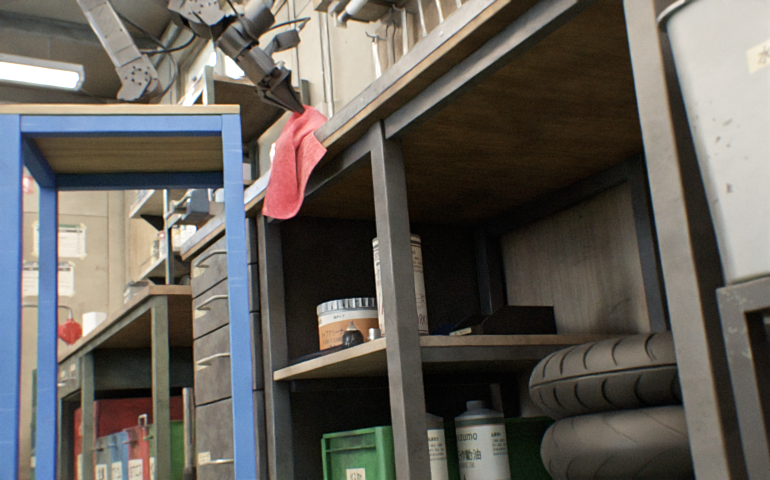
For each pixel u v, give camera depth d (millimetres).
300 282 1898
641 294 1738
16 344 1312
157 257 4549
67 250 5571
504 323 1643
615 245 1805
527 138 1559
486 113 1425
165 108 1435
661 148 881
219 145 1592
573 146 1624
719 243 778
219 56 4369
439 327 1829
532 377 1215
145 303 2851
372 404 1914
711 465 814
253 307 1839
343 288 1946
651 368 1043
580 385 1099
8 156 1373
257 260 1869
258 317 1839
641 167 1677
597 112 1463
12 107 1392
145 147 1574
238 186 1426
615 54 1246
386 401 1932
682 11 806
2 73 4723
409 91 1312
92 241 5661
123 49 1588
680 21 808
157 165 1671
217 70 4346
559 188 1890
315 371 1657
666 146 876
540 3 1072
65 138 1504
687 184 862
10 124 1385
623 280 1782
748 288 746
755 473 735
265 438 1786
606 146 1640
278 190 1571
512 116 1448
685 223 851
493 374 2015
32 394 5011
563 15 1043
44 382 1580
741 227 752
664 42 895
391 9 2669
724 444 805
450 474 1602
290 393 1828
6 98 5620
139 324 3291
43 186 1652
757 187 738
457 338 1430
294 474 1791
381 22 2564
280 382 1780
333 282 1937
